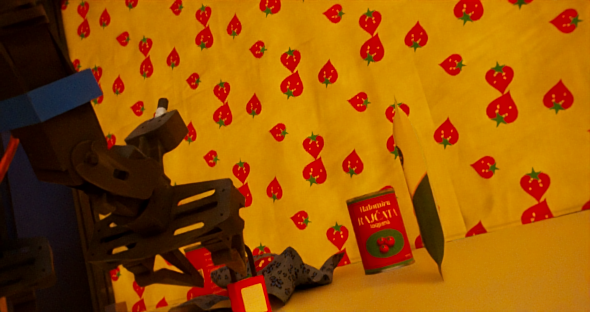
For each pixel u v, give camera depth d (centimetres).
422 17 94.6
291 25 109.0
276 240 109.2
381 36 98.3
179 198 44.2
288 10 109.4
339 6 103.3
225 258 43.7
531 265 43.8
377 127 98.6
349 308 46.8
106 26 134.8
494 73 88.3
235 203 42.1
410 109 95.5
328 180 104.1
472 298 36.7
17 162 195.1
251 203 112.8
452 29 91.6
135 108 129.4
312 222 104.2
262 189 111.3
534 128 85.6
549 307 28.7
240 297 53.1
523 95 86.6
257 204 112.0
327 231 103.2
